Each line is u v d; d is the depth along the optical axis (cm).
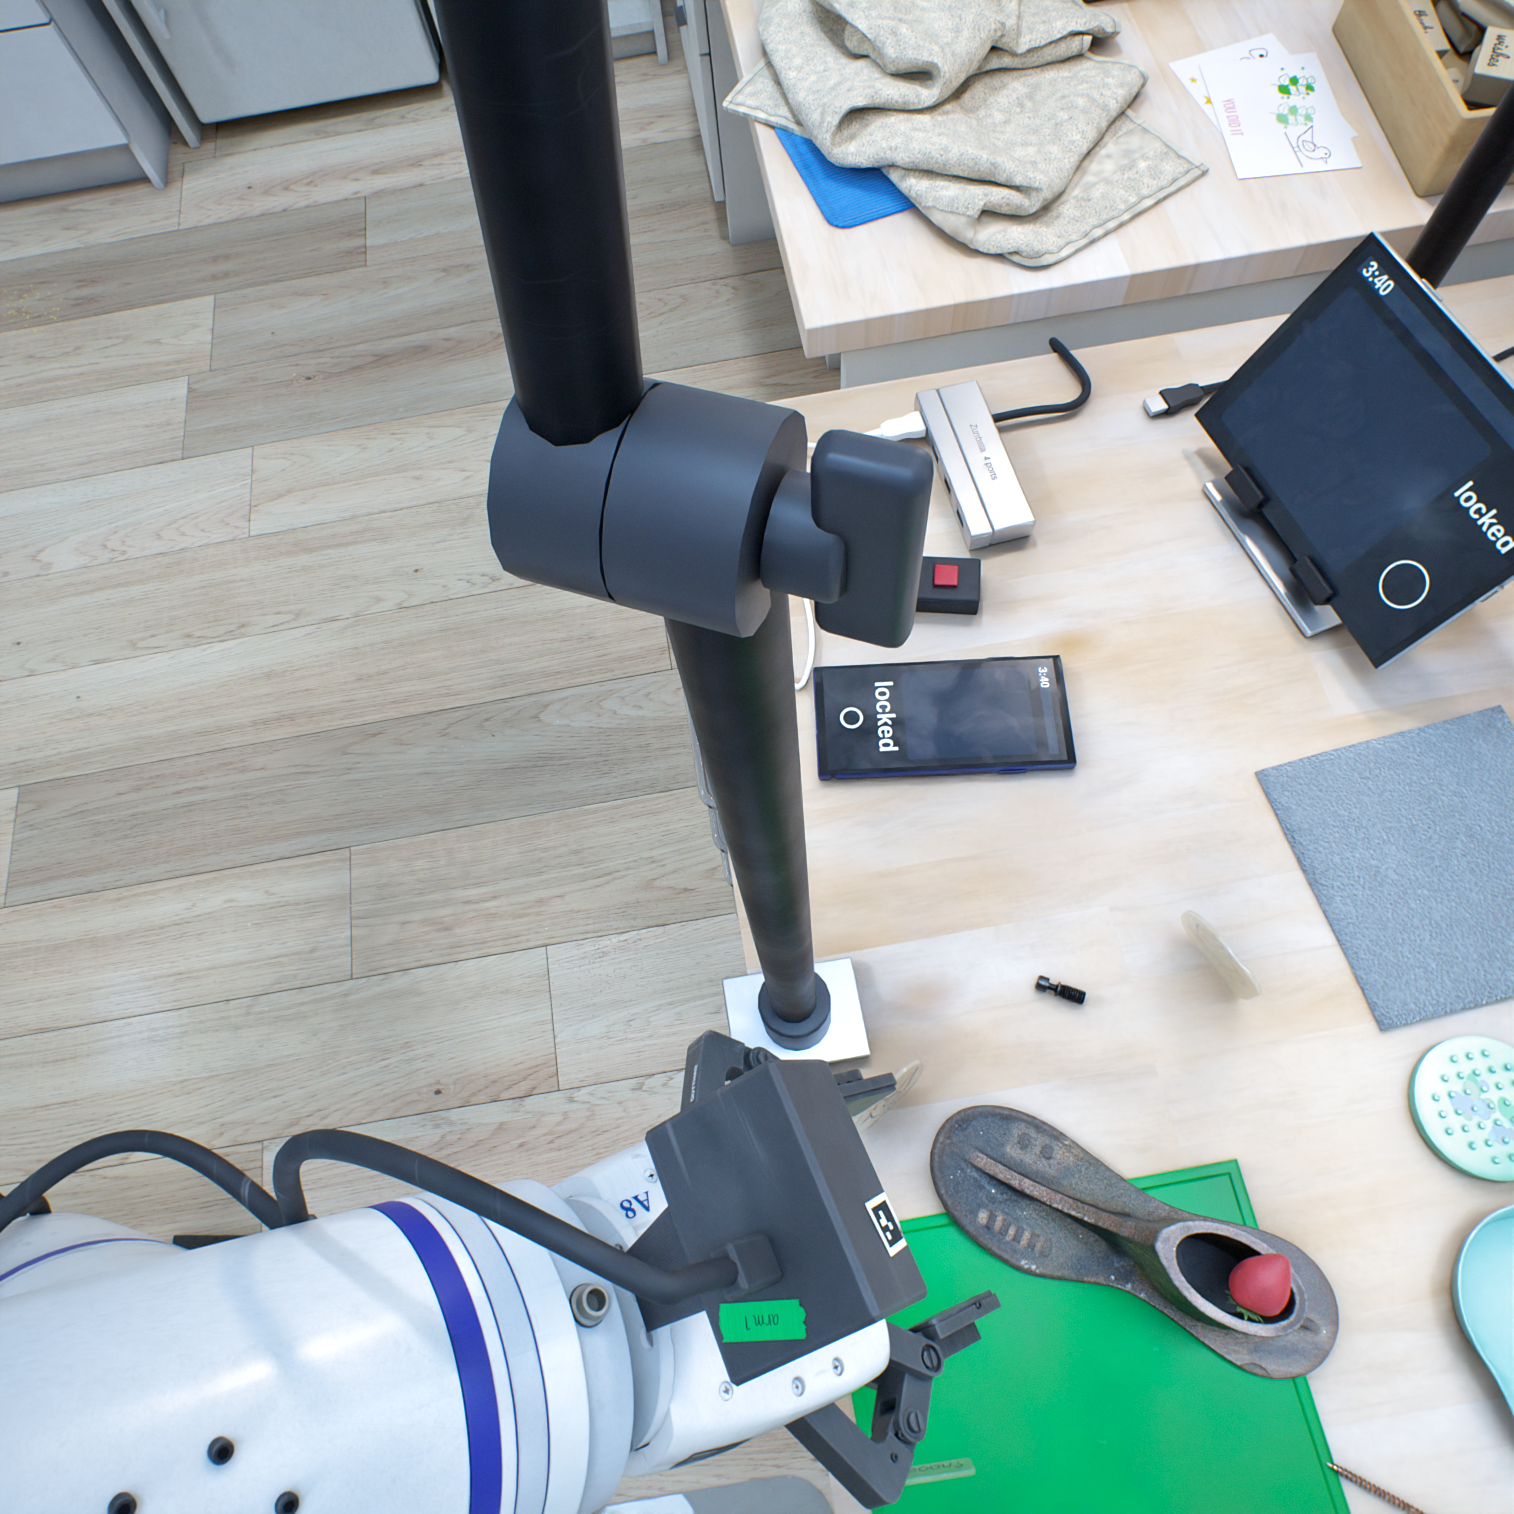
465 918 138.2
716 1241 27.0
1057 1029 55.3
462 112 11.5
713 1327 26.5
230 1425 22.4
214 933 139.7
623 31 196.6
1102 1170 51.9
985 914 57.9
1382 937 55.7
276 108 197.5
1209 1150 52.5
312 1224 28.3
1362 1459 47.1
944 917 58.0
